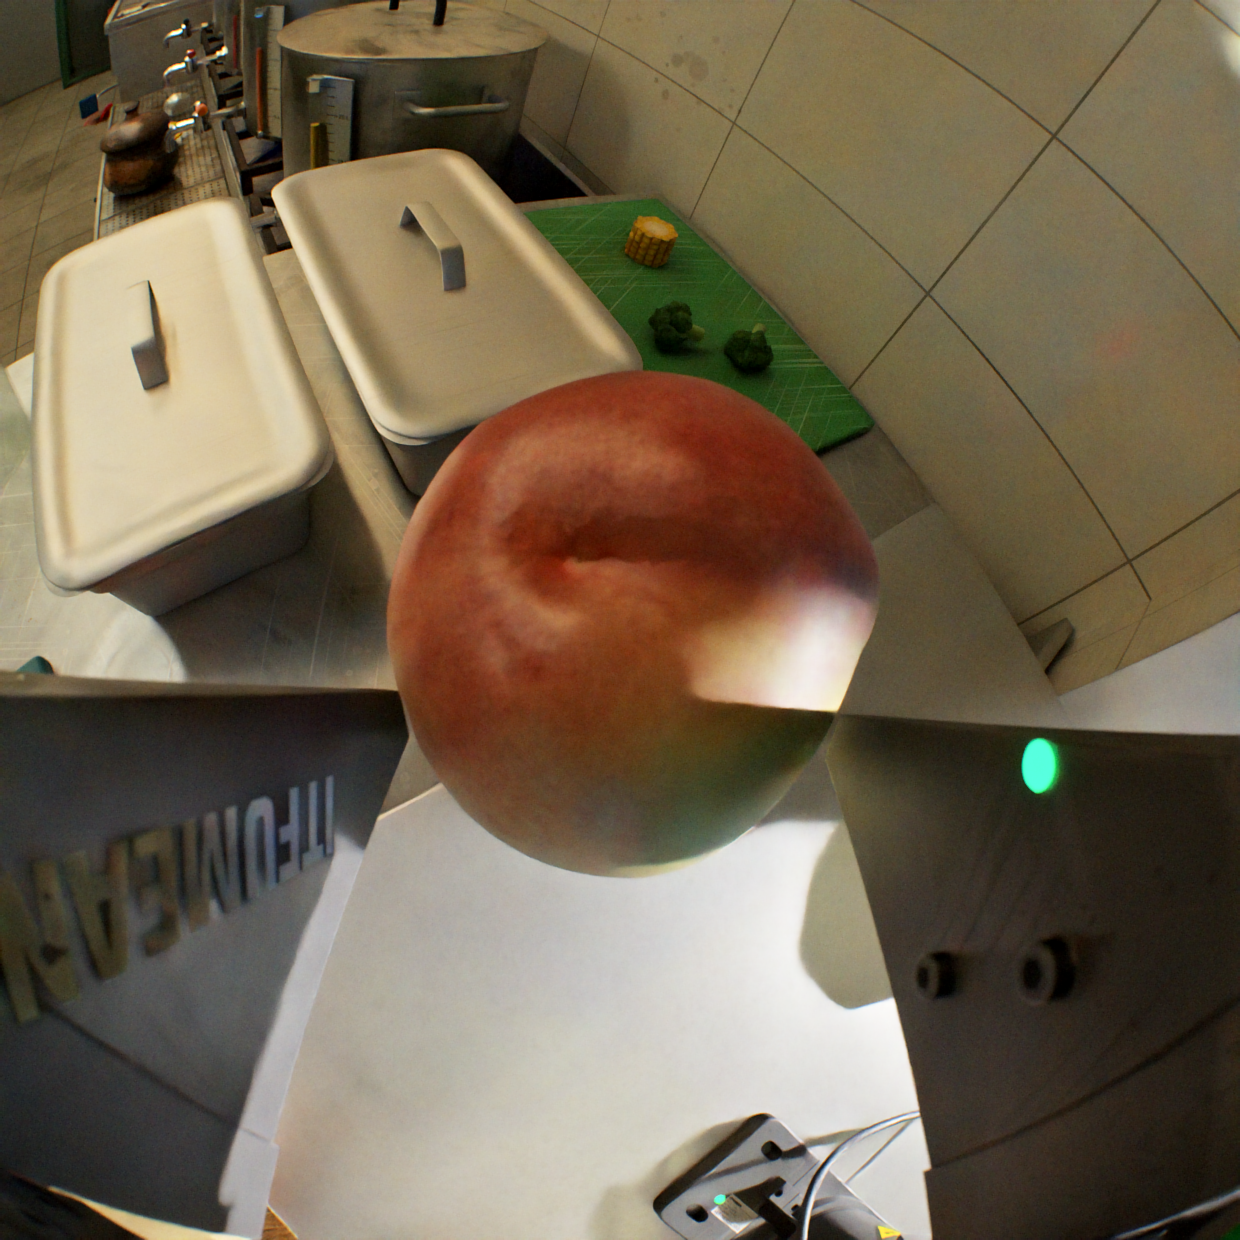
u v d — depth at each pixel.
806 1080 0.239
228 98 0.879
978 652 0.377
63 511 0.231
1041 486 0.464
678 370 0.505
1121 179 0.275
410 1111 0.191
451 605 0.075
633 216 0.596
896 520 0.532
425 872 0.237
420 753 0.341
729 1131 0.220
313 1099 0.181
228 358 0.294
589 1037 0.226
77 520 0.233
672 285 0.556
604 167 0.727
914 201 0.434
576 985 0.235
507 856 0.250
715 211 0.624
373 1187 0.169
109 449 0.252
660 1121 0.216
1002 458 0.488
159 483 0.255
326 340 0.436
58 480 0.234
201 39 1.063
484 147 0.605
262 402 0.290
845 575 0.079
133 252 0.305
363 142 0.524
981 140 0.350
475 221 0.397
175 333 0.290
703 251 0.601
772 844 0.285
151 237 0.314
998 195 0.368
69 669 0.286
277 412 0.290
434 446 0.335
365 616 0.363
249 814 0.053
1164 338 0.312
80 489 0.239
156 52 1.024
